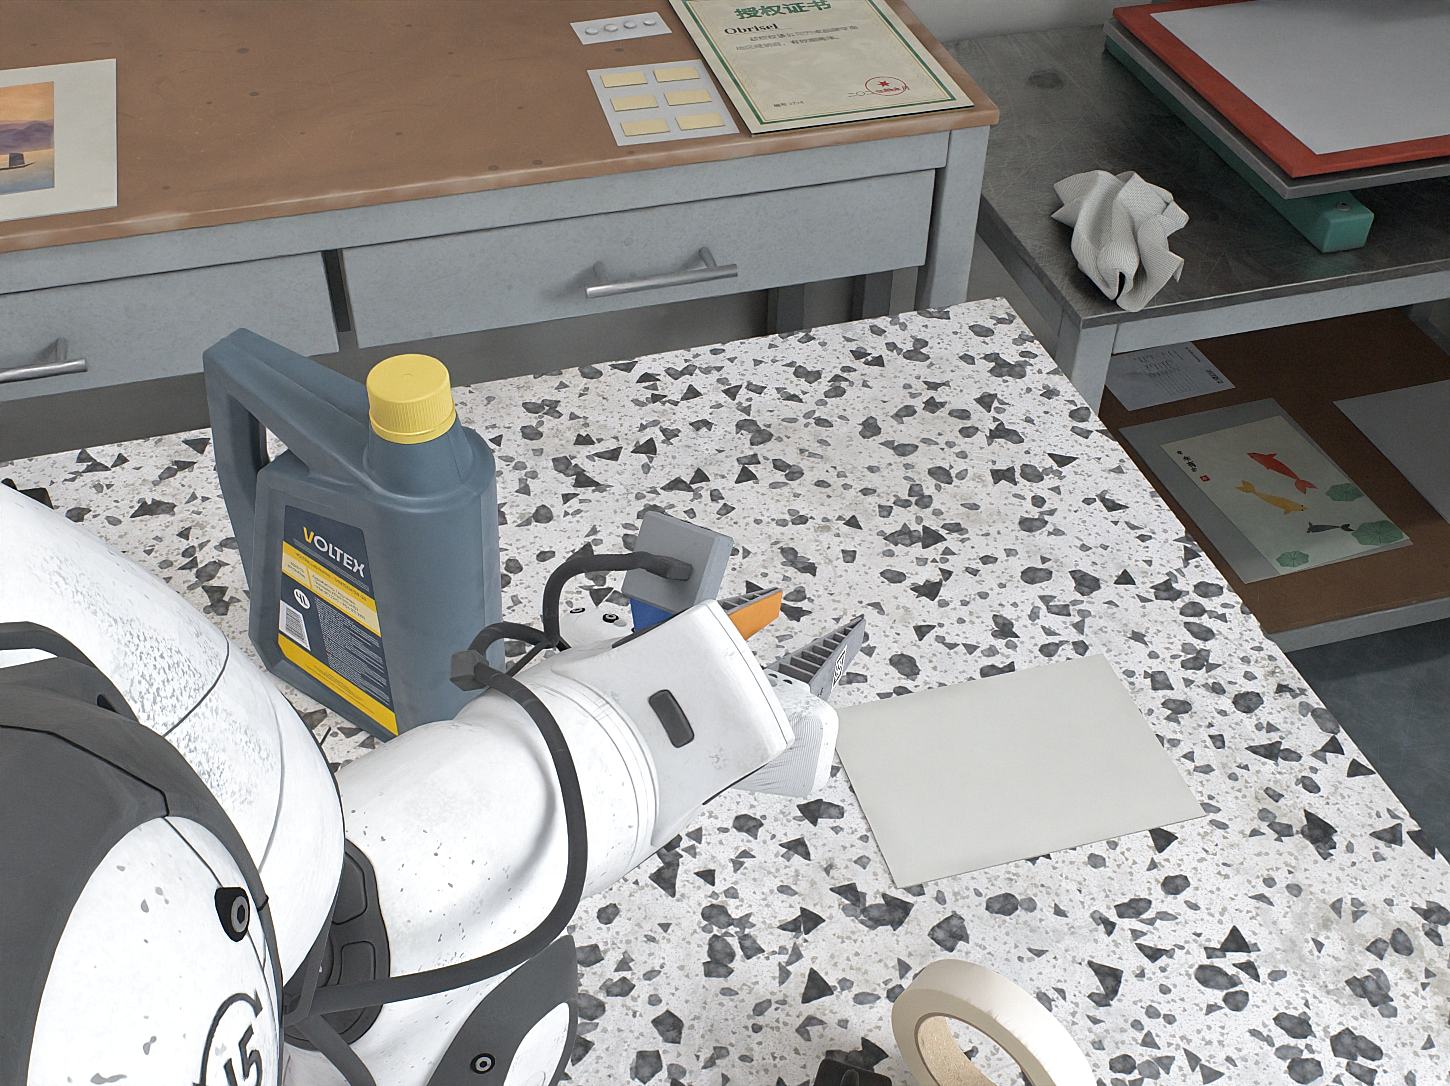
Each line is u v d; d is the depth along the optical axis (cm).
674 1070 87.3
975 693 108.2
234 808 34.2
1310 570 201.6
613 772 57.1
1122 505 123.4
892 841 98.8
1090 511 122.8
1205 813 100.8
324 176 133.5
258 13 157.4
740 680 57.6
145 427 203.1
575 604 114.5
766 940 93.6
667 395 133.3
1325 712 107.6
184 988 20.0
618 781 57.2
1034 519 122.1
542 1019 55.7
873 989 91.2
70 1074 18.3
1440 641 214.9
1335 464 217.4
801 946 93.3
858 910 95.2
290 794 36.9
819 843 98.9
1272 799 101.9
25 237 126.3
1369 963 92.9
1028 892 96.3
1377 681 209.2
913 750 104.4
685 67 149.3
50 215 128.2
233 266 133.9
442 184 133.3
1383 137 158.7
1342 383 231.7
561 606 114.3
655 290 147.4
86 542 32.1
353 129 139.7
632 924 94.3
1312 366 234.8
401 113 142.1
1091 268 153.6
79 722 21.5
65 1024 18.4
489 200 136.1
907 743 104.8
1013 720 106.5
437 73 148.1
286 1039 50.4
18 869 18.6
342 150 136.9
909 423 130.9
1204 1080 87.2
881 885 96.6
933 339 139.9
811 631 112.7
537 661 110.2
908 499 123.7
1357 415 225.8
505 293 143.1
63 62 148.8
